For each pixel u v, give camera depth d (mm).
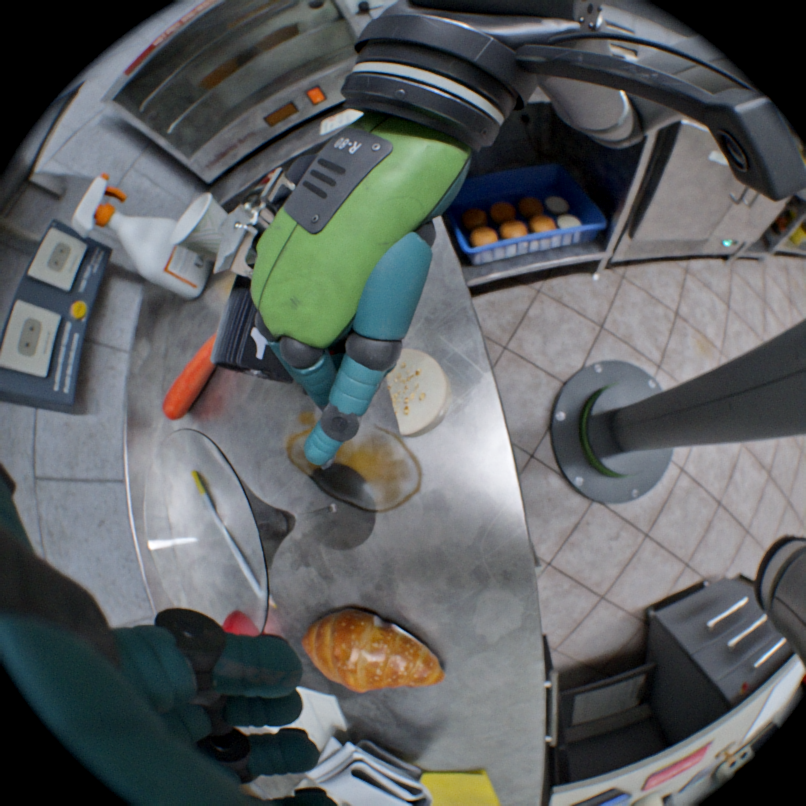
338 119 354
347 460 257
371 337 102
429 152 66
